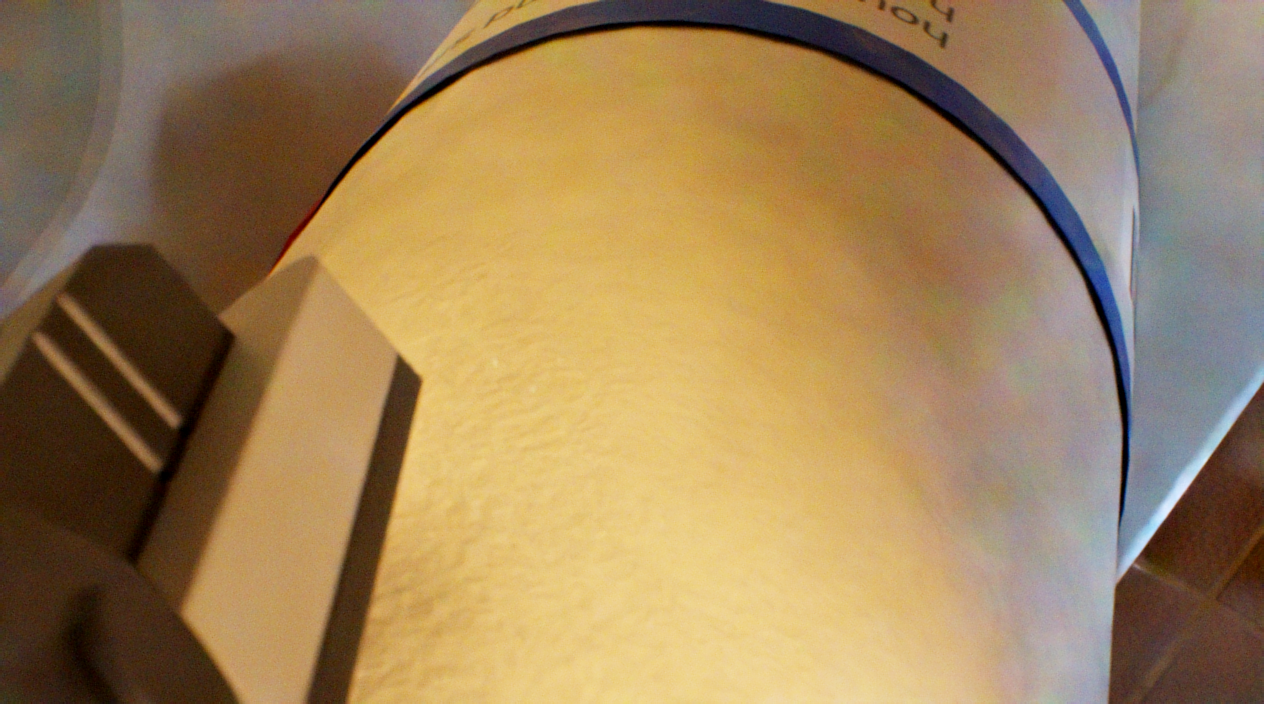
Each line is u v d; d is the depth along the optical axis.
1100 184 0.194
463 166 0.157
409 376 0.106
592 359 0.130
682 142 0.156
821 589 0.120
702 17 0.175
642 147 0.155
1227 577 1.222
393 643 0.106
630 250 0.142
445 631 0.107
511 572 0.112
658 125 0.159
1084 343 0.171
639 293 0.137
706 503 0.121
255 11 0.343
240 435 0.089
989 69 0.186
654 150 0.155
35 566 0.067
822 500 0.126
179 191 0.357
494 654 0.107
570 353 0.130
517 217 0.146
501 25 0.187
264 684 0.077
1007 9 0.199
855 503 0.128
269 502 0.086
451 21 0.338
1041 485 0.148
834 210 0.153
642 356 0.131
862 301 0.145
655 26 0.176
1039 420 0.153
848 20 0.179
